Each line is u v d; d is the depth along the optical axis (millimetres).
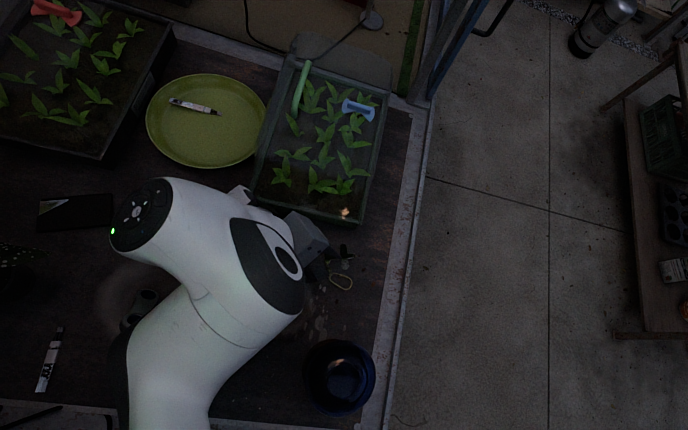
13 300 529
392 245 748
